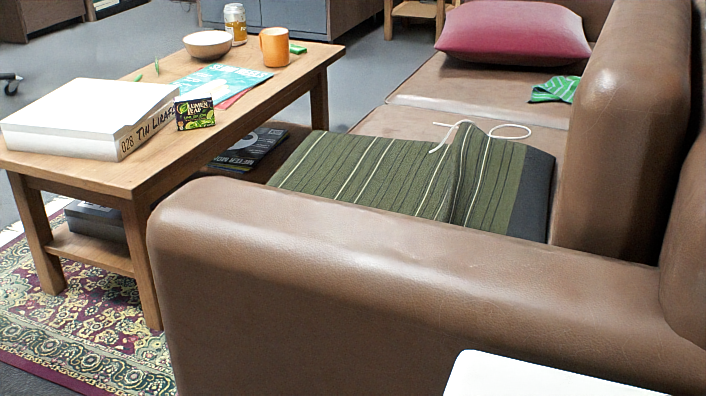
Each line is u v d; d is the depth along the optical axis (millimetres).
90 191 1441
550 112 1532
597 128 748
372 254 781
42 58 3429
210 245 842
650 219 779
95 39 3710
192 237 852
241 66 1930
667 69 731
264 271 817
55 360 1474
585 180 784
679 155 764
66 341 1528
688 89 731
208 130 1536
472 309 720
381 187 1208
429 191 1188
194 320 913
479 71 1784
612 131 738
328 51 2040
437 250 777
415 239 798
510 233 1032
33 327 1572
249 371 916
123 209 1404
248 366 912
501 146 1229
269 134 2121
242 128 1734
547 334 692
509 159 1196
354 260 778
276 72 1879
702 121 756
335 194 1189
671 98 710
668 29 864
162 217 877
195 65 1947
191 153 1456
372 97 2852
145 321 1561
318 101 2116
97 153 1401
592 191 783
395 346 779
